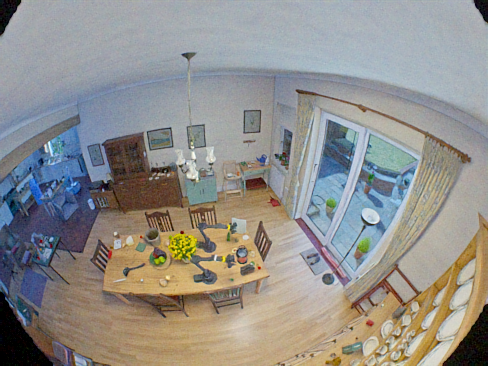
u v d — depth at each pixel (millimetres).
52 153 3885
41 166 3323
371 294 1339
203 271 1620
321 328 1436
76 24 134
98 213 3197
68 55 253
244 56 1340
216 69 2834
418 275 805
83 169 4616
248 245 2226
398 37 242
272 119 4231
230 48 971
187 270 1773
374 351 390
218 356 1127
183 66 1811
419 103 900
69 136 3976
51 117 1387
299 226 3499
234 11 368
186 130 3659
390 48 351
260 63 1868
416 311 468
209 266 1874
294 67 1955
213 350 1208
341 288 2010
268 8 339
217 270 1831
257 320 1705
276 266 2625
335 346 706
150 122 3278
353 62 834
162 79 2968
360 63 791
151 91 2998
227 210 3968
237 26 518
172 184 3572
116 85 2289
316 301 1897
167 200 3706
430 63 248
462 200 468
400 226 1146
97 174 3174
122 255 1716
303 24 430
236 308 1892
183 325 1503
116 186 3079
